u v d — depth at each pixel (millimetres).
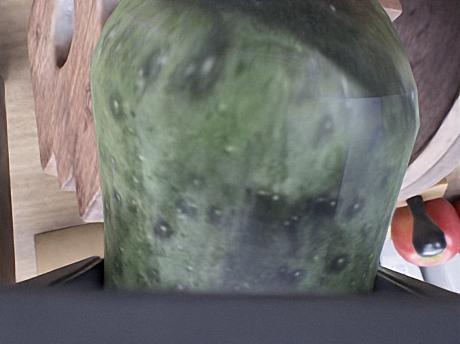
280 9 95
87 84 217
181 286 112
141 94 98
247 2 96
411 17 244
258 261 105
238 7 95
